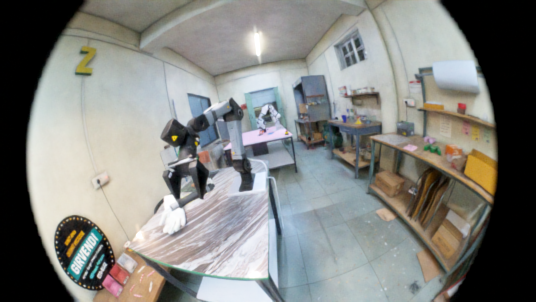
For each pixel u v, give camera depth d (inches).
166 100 67.21
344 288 21.64
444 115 16.22
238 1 32.46
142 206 40.65
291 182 90.10
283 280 30.97
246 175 27.58
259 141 94.19
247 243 14.68
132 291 10.30
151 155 52.76
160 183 55.87
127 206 32.73
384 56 37.69
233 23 61.56
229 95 172.37
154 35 35.02
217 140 149.28
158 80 58.06
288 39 97.12
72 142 11.29
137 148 43.93
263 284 11.93
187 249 14.10
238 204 23.29
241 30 72.74
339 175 82.28
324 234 44.73
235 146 25.90
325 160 110.02
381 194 44.95
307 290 25.48
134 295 9.44
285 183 90.69
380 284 16.40
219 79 164.65
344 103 101.92
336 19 57.27
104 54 16.39
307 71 158.93
